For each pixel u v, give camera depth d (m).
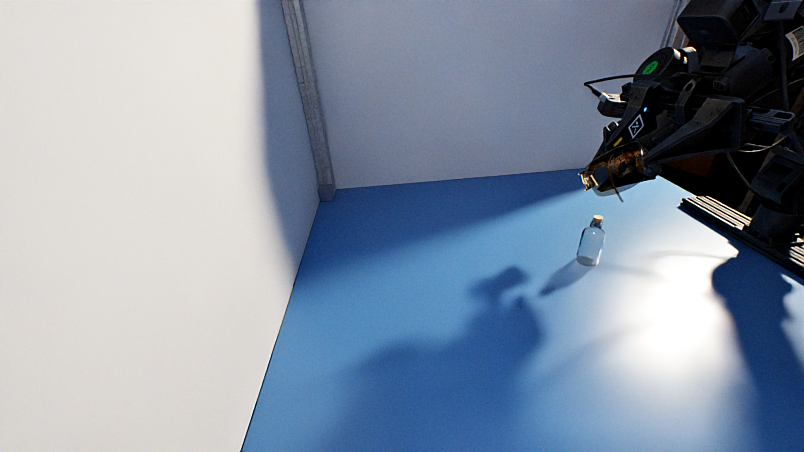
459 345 0.540
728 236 0.737
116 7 0.290
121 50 0.290
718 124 0.358
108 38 0.278
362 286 0.673
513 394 0.467
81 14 0.256
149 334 0.292
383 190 1.040
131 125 0.292
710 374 0.476
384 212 0.922
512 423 0.435
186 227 0.354
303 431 0.443
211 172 0.413
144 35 0.320
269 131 0.628
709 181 2.897
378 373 0.507
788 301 0.578
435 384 0.486
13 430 0.191
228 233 0.441
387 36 0.866
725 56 0.360
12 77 0.205
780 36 0.350
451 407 0.457
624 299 0.601
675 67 0.522
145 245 0.296
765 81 0.368
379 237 0.819
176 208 0.341
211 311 0.387
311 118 0.920
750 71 0.360
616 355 0.509
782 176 0.623
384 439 0.428
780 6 0.345
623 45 0.911
